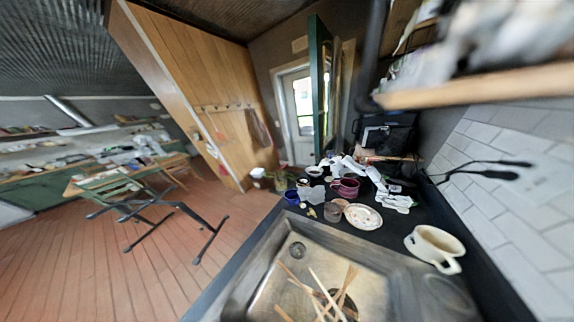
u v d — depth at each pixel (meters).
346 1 0.972
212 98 1.279
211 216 1.562
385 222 0.466
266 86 1.747
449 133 0.491
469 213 0.350
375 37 0.214
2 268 1.285
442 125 0.542
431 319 0.258
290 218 0.553
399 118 0.772
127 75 1.920
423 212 0.483
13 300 1.002
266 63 1.553
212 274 0.981
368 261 0.441
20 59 1.226
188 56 1.056
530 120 0.262
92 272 1.122
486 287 0.259
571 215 0.193
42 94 2.173
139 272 1.068
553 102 0.235
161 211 1.788
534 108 0.259
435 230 0.349
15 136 2.152
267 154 2.248
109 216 1.845
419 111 0.789
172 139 3.736
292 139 2.258
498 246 0.274
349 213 0.457
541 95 0.176
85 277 1.090
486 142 0.342
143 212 1.823
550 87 0.086
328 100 1.571
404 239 0.401
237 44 1.411
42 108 2.296
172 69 0.985
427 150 0.617
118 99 2.987
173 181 2.315
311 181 0.777
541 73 0.085
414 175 0.640
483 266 0.272
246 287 0.392
